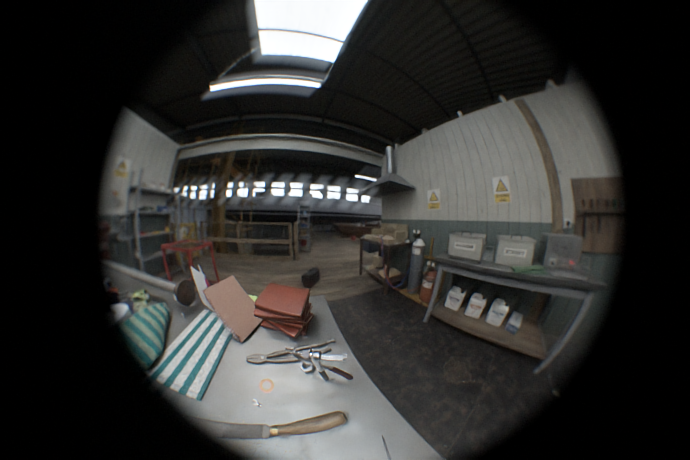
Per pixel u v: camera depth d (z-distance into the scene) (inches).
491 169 29.32
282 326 7.62
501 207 27.25
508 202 23.80
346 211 545.58
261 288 51.56
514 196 20.92
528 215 15.18
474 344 14.19
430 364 14.75
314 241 227.93
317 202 455.69
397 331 34.33
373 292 67.73
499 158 24.20
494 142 23.92
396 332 33.83
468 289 37.48
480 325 17.81
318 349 6.56
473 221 40.38
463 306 32.41
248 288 45.88
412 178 74.76
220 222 67.99
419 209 70.69
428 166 62.55
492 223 31.49
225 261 64.24
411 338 29.05
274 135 56.80
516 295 14.03
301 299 10.06
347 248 186.22
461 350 14.88
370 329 36.83
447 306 35.75
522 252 12.15
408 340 28.33
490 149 27.05
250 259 86.75
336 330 9.95
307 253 144.59
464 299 36.82
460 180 45.39
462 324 22.89
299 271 89.58
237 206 287.67
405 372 14.34
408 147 75.07
